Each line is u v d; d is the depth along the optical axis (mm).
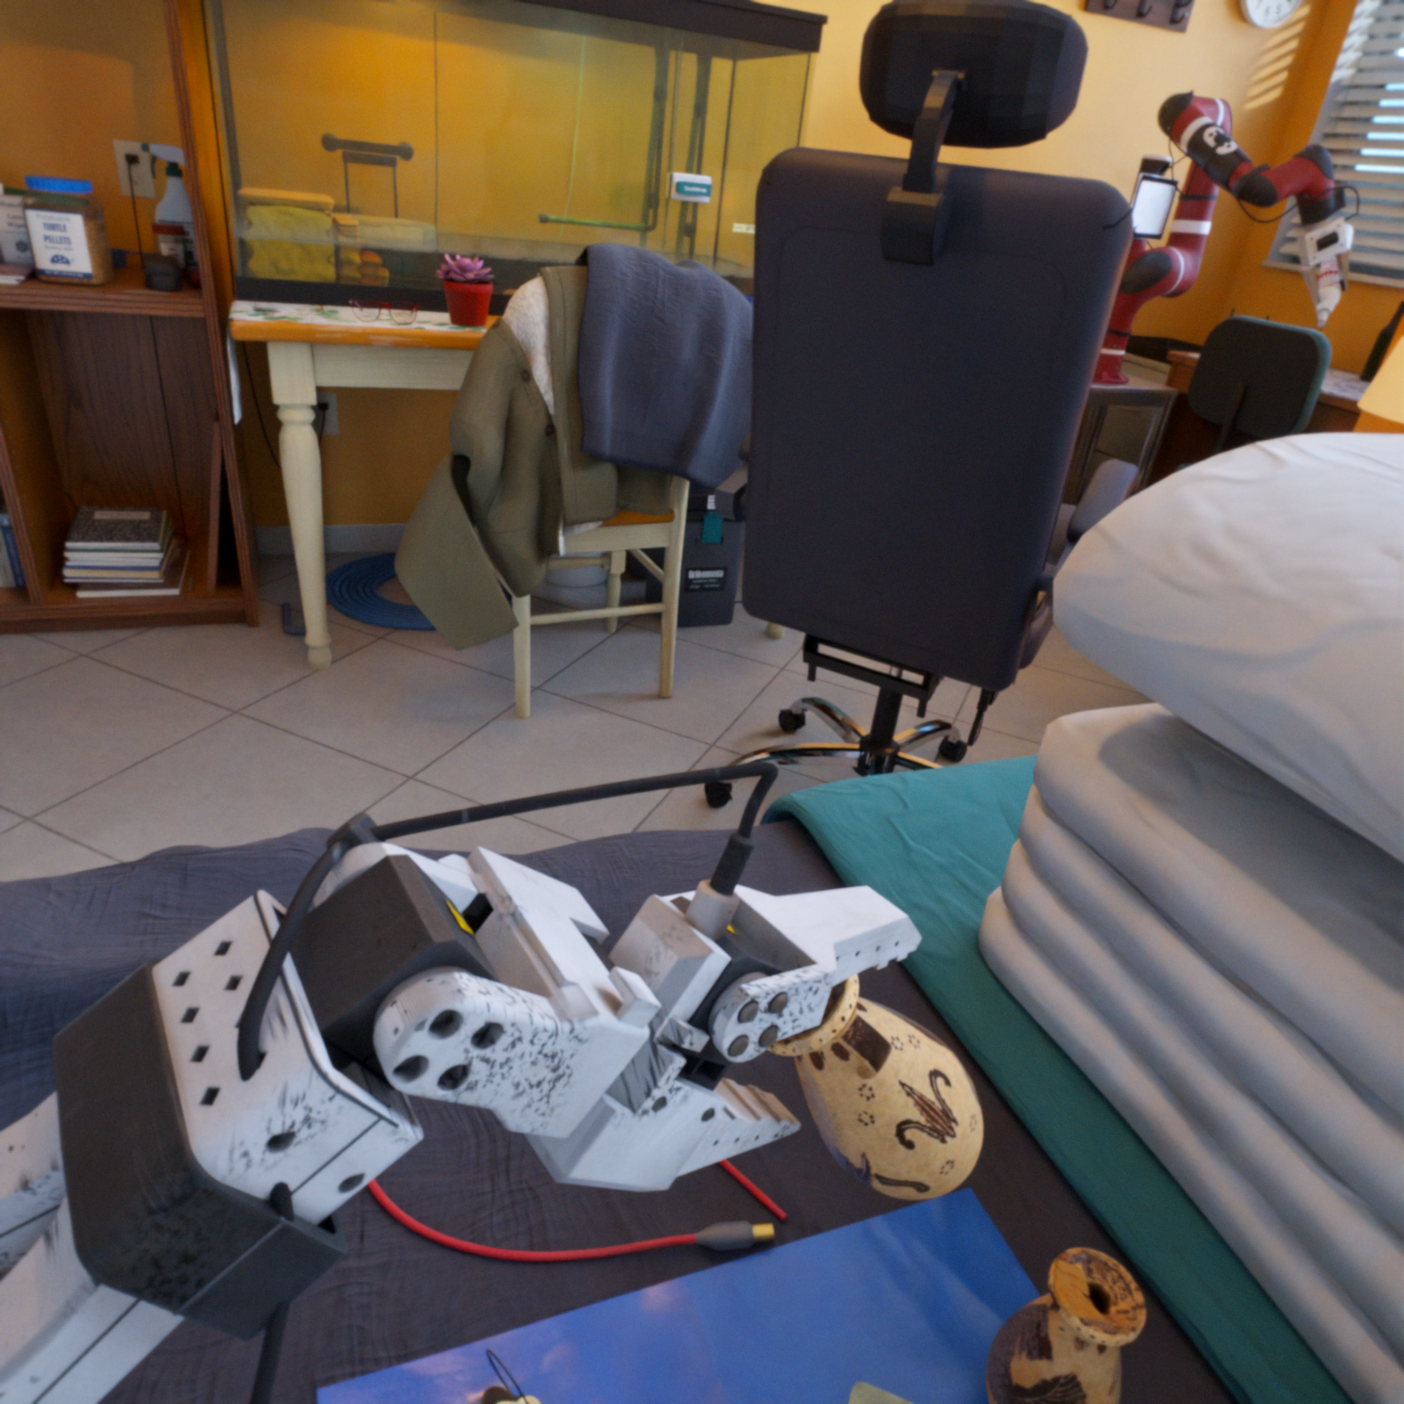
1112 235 1091
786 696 2383
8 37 2091
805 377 1365
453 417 1734
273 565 2740
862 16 2664
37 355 2337
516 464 1797
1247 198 2579
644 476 1943
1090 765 546
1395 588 415
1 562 2242
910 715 2366
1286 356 2539
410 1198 476
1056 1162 525
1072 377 1192
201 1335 413
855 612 1552
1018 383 1226
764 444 1460
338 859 200
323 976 179
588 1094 202
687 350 1818
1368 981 412
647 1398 410
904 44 1119
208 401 2513
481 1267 451
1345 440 550
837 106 2756
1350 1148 411
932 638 1508
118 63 2174
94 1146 164
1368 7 3065
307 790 1844
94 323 2346
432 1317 430
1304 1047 434
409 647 2396
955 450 1320
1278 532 466
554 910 229
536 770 1985
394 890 188
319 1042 167
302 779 1873
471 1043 178
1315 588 432
